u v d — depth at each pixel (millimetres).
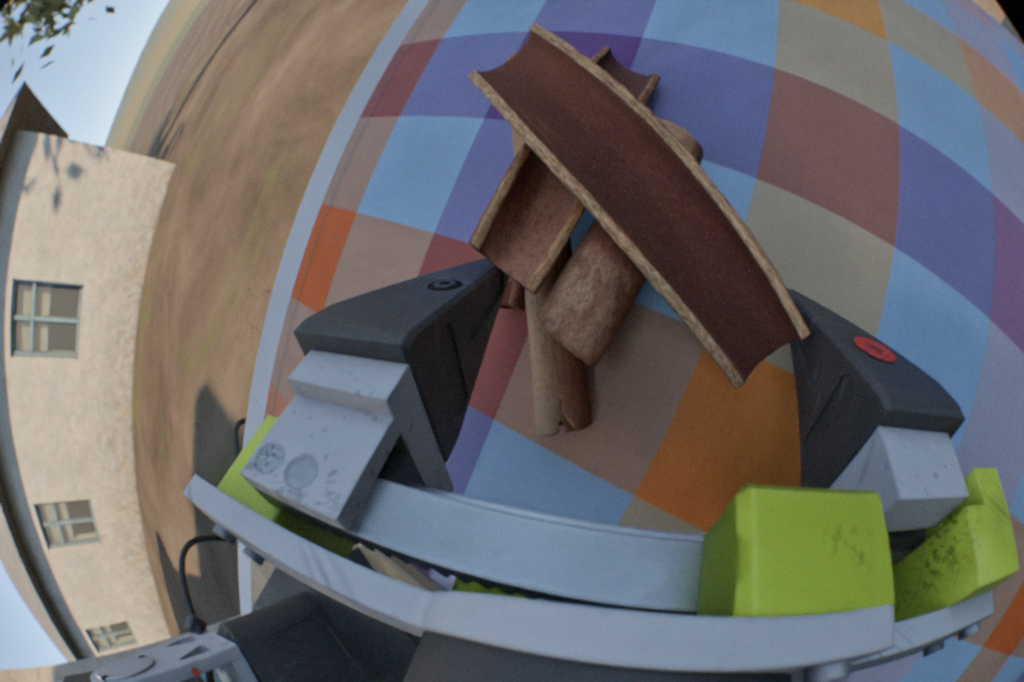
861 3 57
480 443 144
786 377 96
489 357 143
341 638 156
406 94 170
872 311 81
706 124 105
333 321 69
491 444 142
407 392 64
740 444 102
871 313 81
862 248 82
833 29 71
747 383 102
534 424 134
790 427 95
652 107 114
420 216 160
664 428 114
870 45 63
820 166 87
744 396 102
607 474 122
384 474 64
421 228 159
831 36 73
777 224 96
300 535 65
